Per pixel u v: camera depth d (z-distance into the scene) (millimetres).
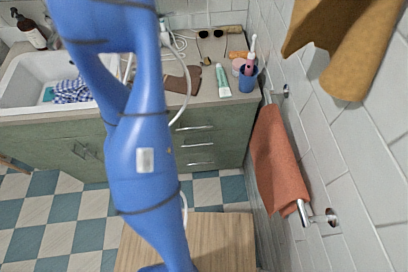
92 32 220
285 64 649
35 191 1549
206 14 1016
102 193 1536
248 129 1067
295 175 504
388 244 334
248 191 1499
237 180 1571
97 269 1308
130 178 251
